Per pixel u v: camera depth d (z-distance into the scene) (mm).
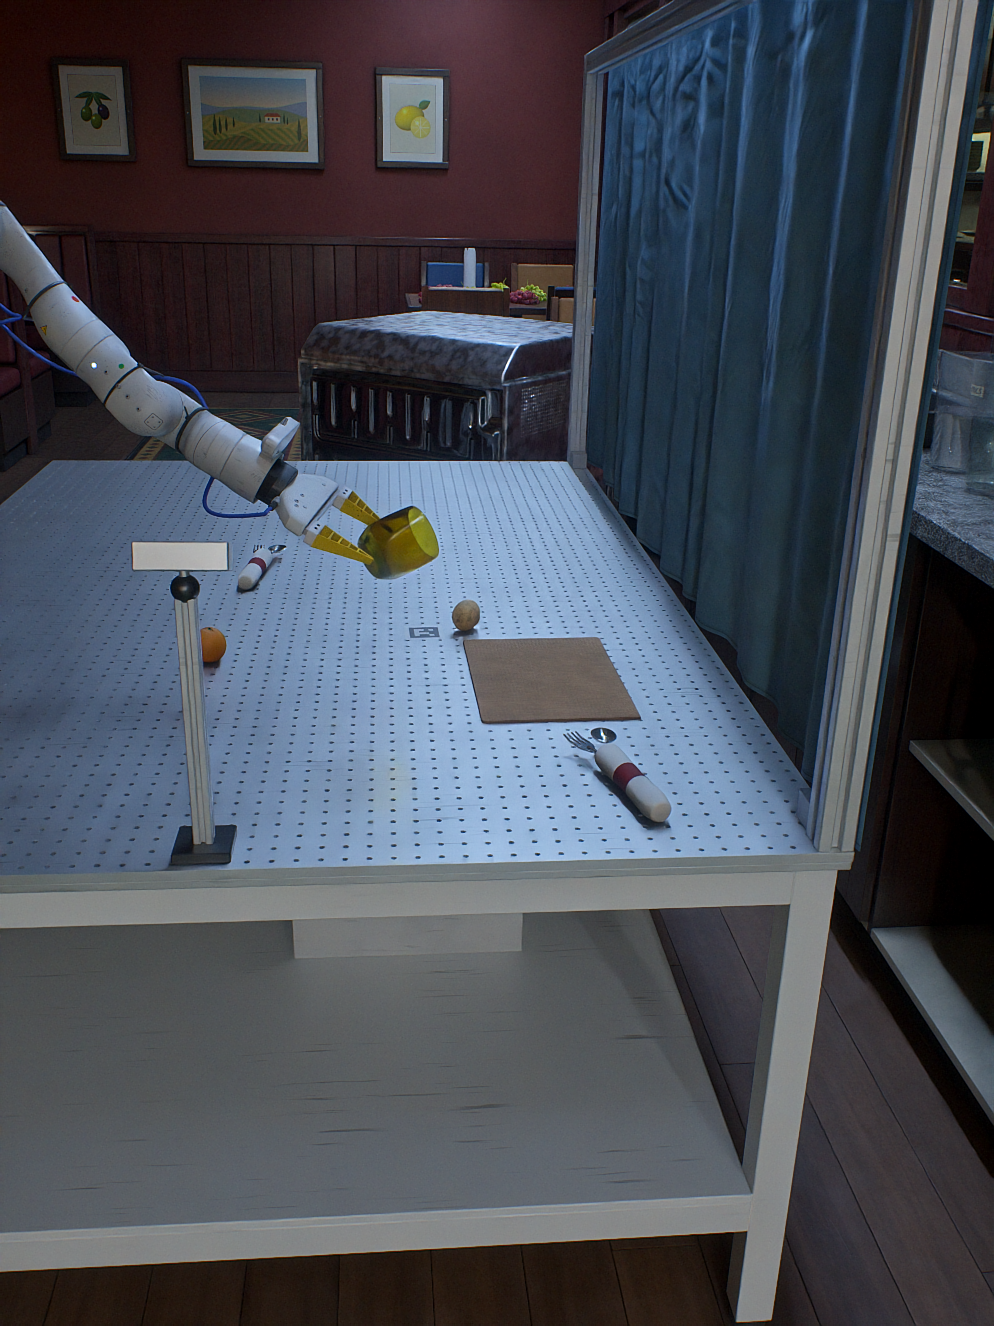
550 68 7622
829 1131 1888
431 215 7875
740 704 1640
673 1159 1514
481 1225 1442
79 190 7619
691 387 2024
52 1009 1757
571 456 2973
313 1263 1637
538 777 1426
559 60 7610
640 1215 1459
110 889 1220
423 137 7686
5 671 1690
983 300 2887
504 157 7788
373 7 7401
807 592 1454
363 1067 1658
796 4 1499
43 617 1897
